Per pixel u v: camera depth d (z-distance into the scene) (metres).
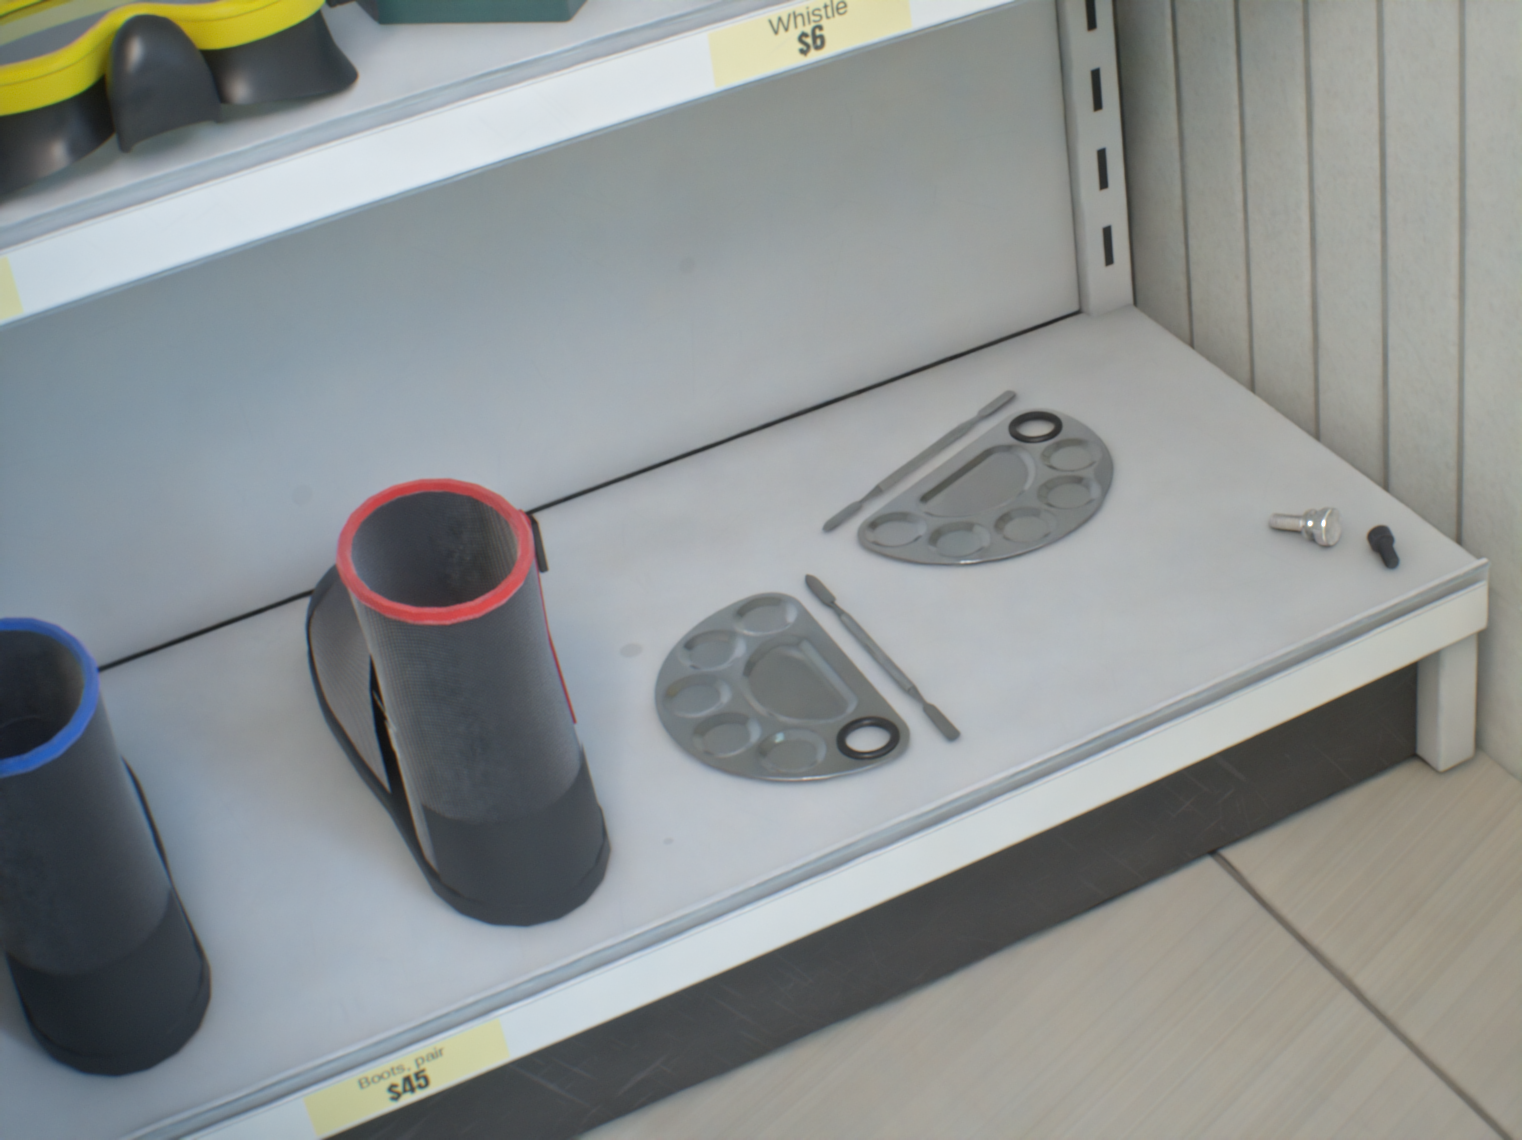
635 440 1.396
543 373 1.349
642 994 1.093
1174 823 1.270
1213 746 1.209
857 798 1.157
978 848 1.158
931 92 1.399
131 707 1.254
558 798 1.080
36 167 0.928
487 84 0.989
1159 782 1.252
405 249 1.277
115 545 1.260
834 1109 1.177
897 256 1.434
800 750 1.188
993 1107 1.170
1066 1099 1.171
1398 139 1.256
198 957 1.065
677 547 1.341
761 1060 1.208
